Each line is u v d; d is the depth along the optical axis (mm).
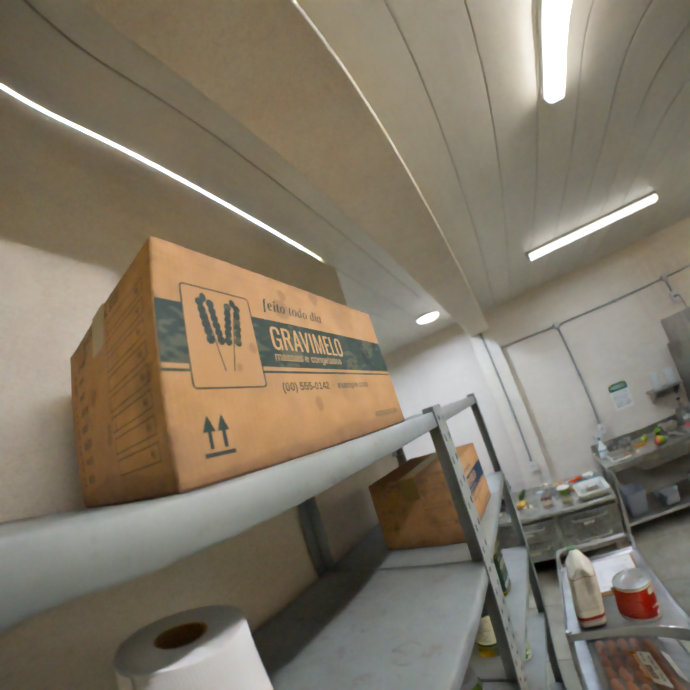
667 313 2644
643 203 1862
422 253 1362
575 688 1178
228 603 527
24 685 254
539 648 818
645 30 707
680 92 960
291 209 1212
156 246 269
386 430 406
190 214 895
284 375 350
